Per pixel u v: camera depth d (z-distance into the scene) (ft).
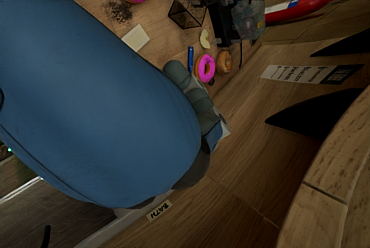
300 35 2.576
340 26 2.330
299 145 1.001
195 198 1.055
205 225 0.851
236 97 1.847
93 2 1.148
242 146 1.239
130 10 1.297
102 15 1.203
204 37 1.686
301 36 2.503
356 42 1.589
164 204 1.122
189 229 0.870
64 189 0.259
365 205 0.755
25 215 0.543
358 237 0.696
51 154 0.176
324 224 0.427
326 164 0.521
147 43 1.436
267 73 1.913
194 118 0.168
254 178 0.954
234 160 1.169
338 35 2.129
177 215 0.994
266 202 0.818
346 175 0.493
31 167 0.254
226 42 1.766
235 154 1.212
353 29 2.139
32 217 0.559
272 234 0.724
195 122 0.167
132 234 0.983
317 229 0.422
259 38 2.627
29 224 0.558
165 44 1.529
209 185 1.095
